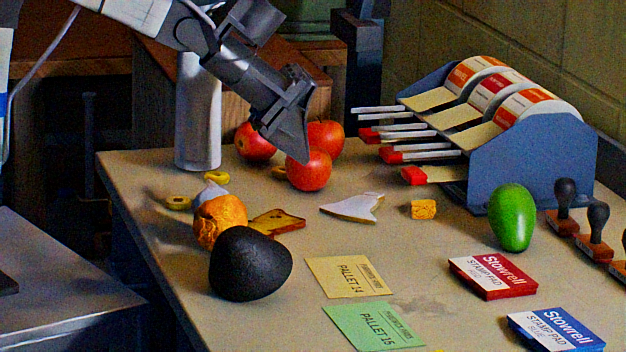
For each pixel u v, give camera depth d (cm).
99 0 194.3
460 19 285.0
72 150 437.1
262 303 181.3
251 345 169.7
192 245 198.3
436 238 204.6
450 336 174.2
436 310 181.3
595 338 171.0
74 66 303.3
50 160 425.2
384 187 223.9
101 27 327.8
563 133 217.6
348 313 179.1
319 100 261.6
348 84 285.6
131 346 194.2
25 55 302.5
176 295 182.6
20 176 308.2
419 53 305.1
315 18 327.0
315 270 191.7
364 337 172.7
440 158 225.9
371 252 198.8
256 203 215.0
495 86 228.2
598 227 198.6
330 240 202.4
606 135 229.1
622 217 214.8
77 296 194.6
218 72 201.7
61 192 333.7
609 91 230.9
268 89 203.1
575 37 241.1
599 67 233.8
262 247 180.5
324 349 169.5
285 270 181.2
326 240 202.3
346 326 175.5
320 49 319.3
